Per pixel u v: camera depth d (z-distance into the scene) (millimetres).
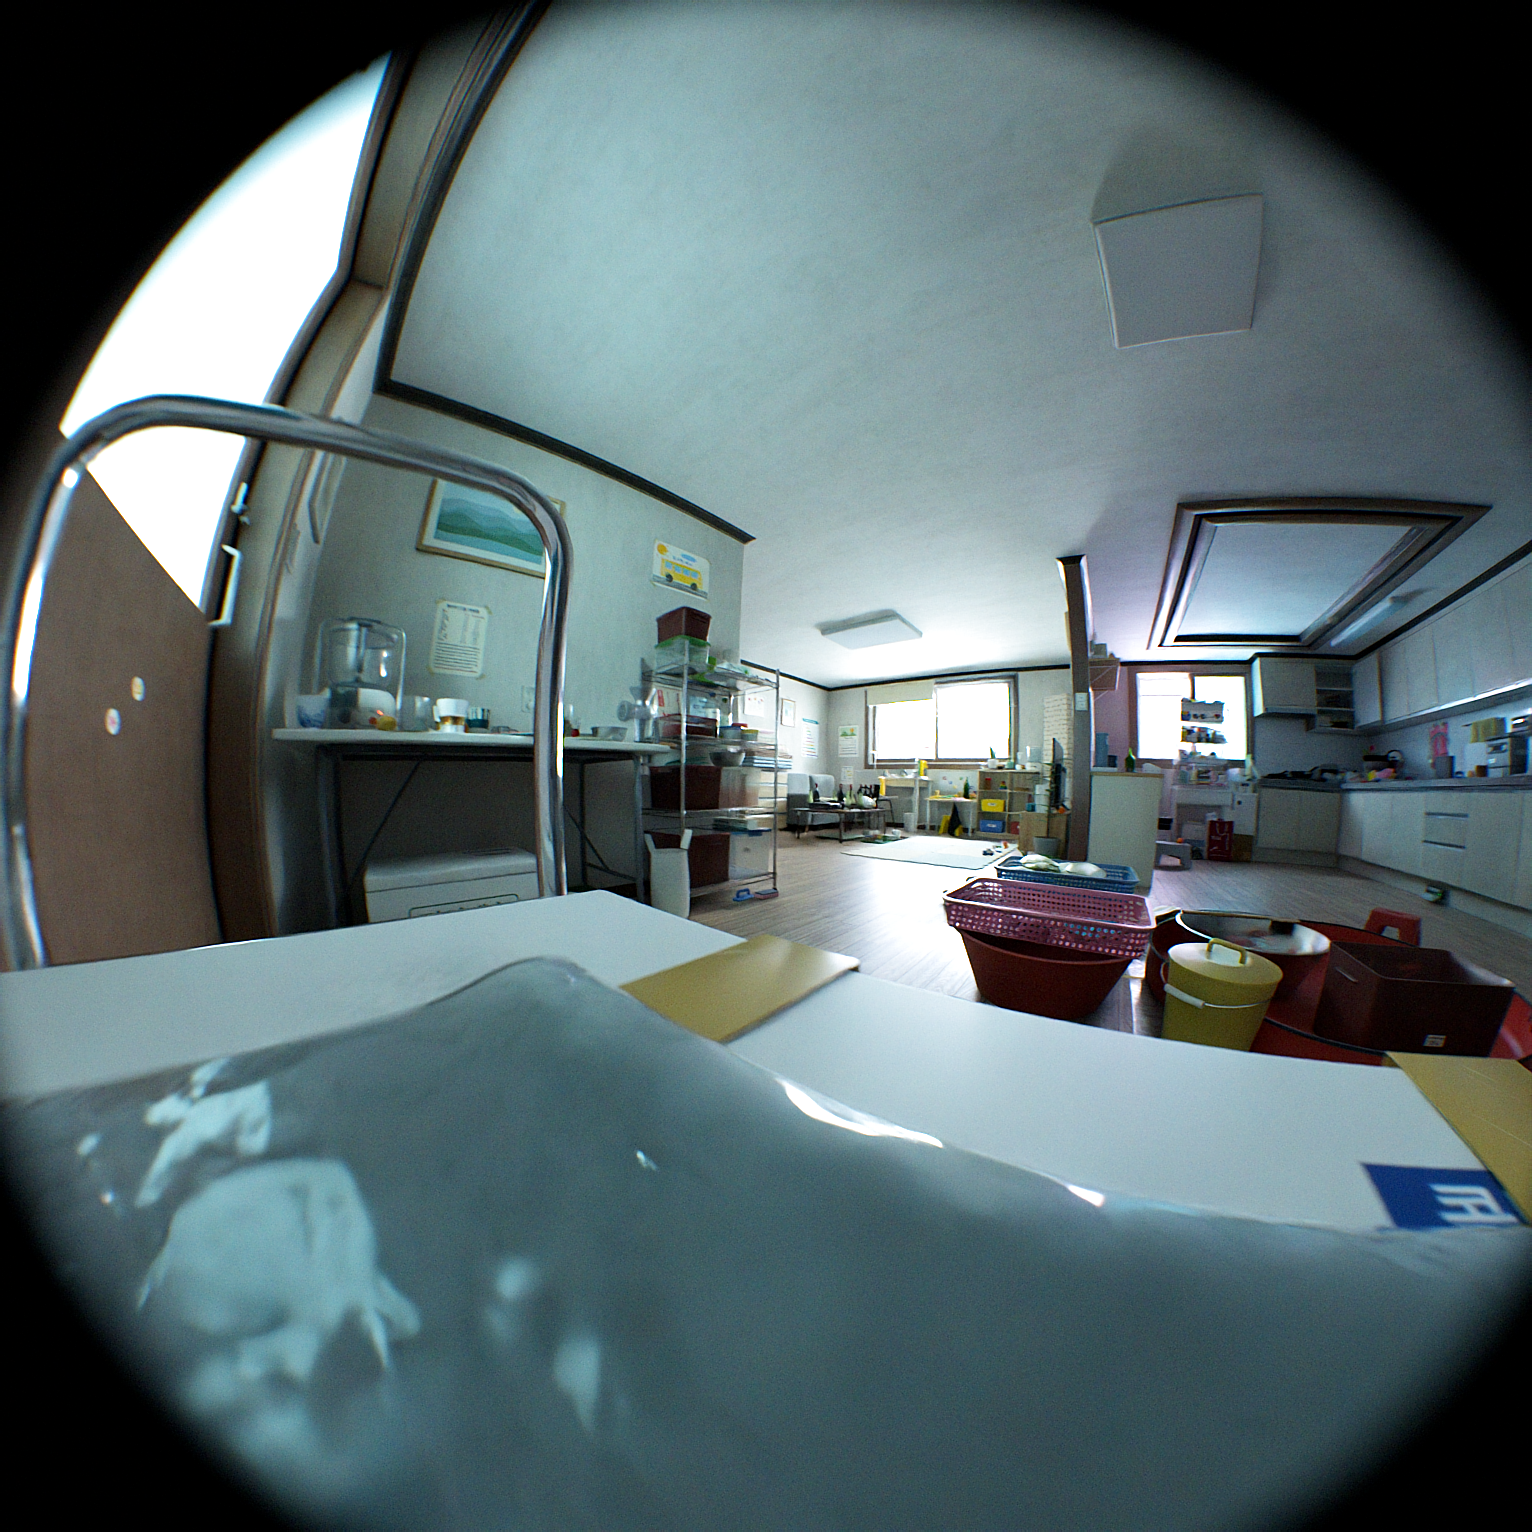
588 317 840
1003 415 1299
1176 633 3133
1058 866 1572
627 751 1439
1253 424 876
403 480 1023
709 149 356
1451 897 1104
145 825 264
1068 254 549
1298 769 3084
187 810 392
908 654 4924
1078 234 477
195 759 419
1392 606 1413
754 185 468
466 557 1285
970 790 5623
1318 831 2676
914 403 1314
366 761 1133
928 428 1453
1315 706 2741
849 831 5661
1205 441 1078
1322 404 613
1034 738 5048
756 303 872
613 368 1088
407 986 108
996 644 4291
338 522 888
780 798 5432
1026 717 5088
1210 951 654
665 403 1314
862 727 6622
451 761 1387
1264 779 3011
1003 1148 64
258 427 100
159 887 291
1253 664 3238
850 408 1376
